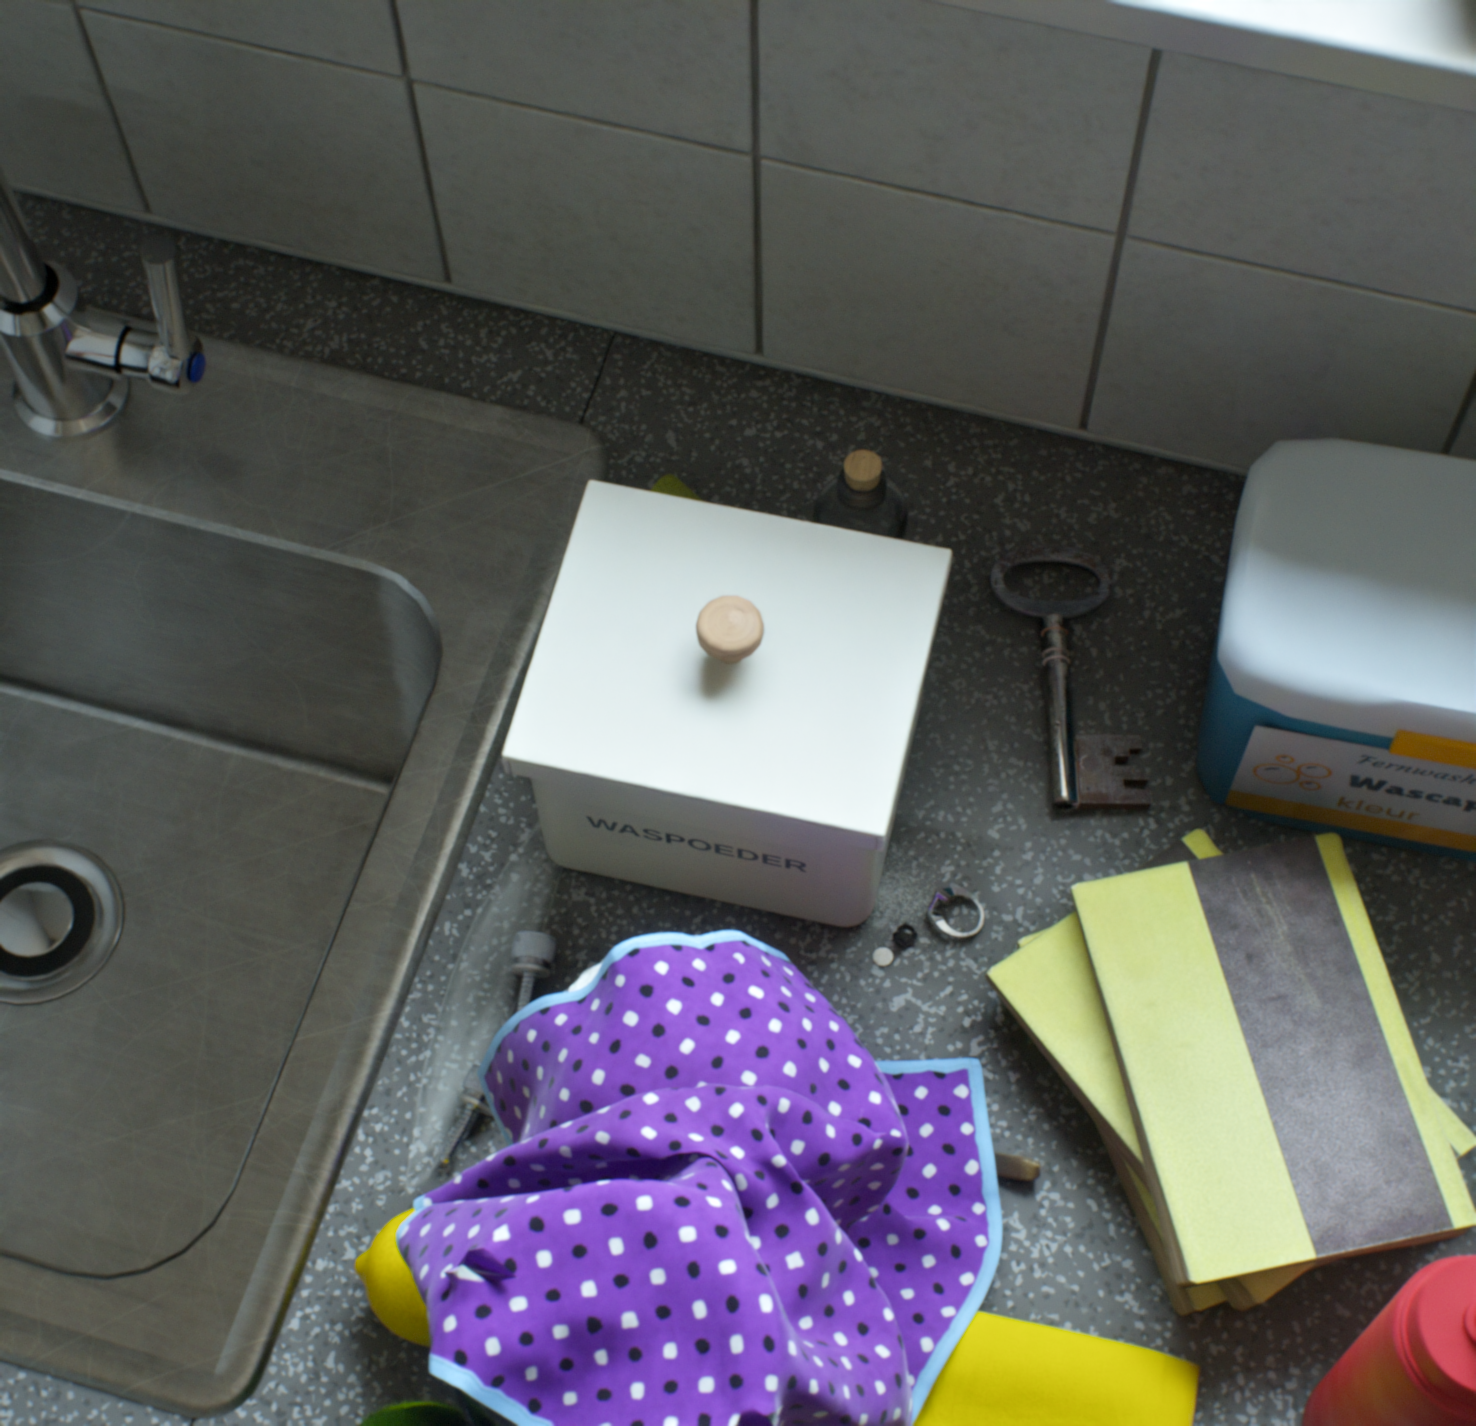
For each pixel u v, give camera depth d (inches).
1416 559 37.68
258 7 40.90
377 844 41.50
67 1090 48.49
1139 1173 37.79
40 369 43.59
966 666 42.83
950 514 44.21
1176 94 36.47
